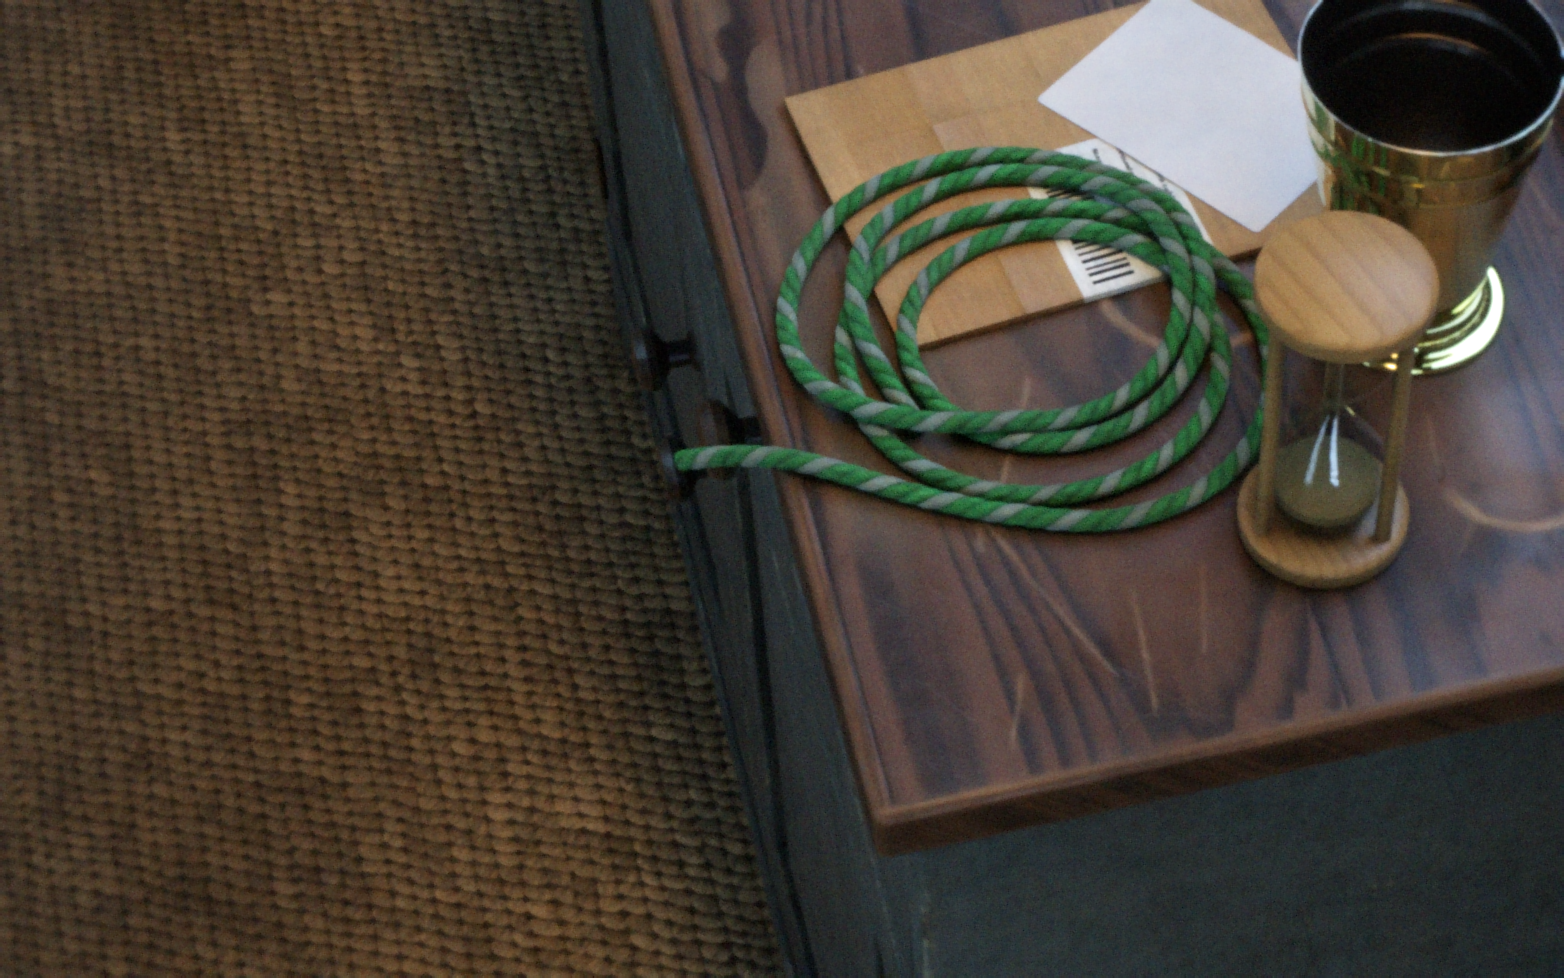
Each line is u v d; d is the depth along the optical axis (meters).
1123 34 1.313
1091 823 1.163
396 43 2.518
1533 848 1.241
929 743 1.129
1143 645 1.148
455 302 2.364
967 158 1.271
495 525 2.247
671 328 1.916
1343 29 1.174
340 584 2.224
